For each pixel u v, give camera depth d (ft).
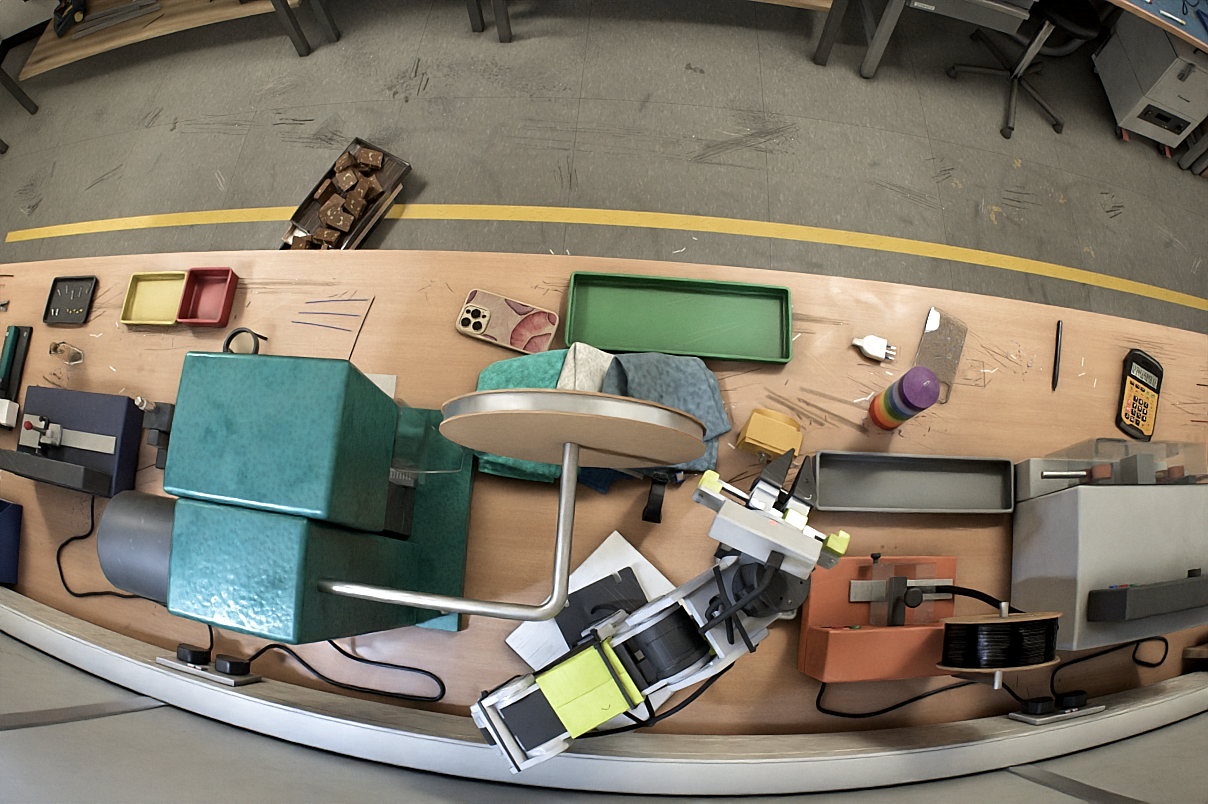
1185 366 3.499
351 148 6.886
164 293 3.734
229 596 1.890
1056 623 2.219
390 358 3.597
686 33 7.516
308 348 3.623
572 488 1.981
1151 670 3.000
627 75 7.346
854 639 2.723
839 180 6.962
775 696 3.124
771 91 7.275
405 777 2.383
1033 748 2.398
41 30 8.318
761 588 1.675
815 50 7.453
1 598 2.746
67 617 2.989
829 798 2.358
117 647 2.709
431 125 7.226
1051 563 2.809
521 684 1.999
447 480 3.347
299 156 7.192
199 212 7.062
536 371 3.342
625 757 2.491
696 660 1.934
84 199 7.244
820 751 2.563
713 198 6.911
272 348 3.629
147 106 7.592
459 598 1.949
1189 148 7.250
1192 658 2.985
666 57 7.414
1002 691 3.059
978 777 2.361
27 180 7.443
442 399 3.535
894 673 2.674
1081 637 2.476
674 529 3.350
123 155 7.387
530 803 2.272
